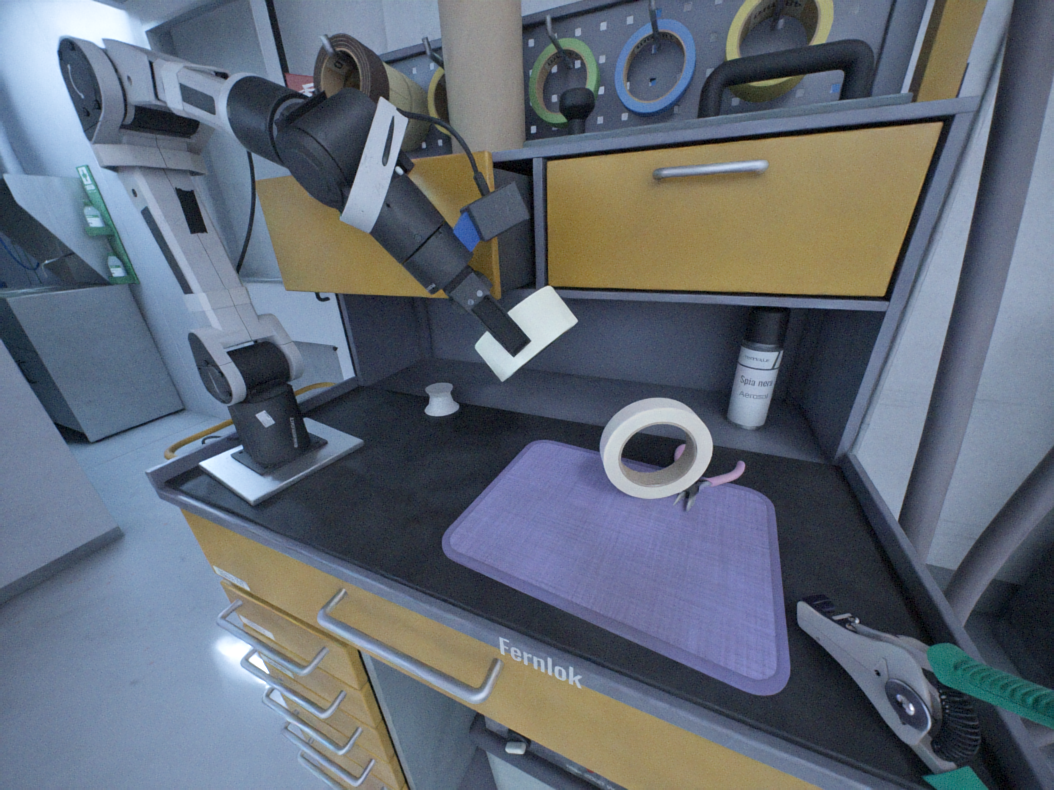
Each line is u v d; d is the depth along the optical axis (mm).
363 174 283
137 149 367
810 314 573
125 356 2600
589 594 309
